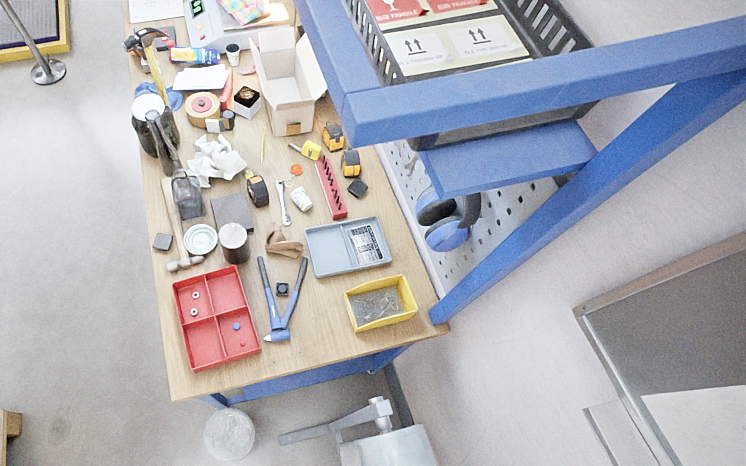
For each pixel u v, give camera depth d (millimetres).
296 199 1226
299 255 1190
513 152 534
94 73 2594
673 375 520
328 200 1232
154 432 1734
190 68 1454
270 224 1177
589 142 540
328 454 1699
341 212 1211
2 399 1790
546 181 613
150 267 2046
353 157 1246
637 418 579
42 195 2221
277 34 1328
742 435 464
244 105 1349
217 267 1175
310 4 351
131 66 1504
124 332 1911
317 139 1362
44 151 2343
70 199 2210
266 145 1352
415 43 610
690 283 476
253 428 1741
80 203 2199
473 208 744
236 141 1359
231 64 1498
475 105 310
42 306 1964
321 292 1143
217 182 1293
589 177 527
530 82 313
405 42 611
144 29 1101
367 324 1049
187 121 1395
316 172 1306
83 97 2511
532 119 551
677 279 489
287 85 1456
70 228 2137
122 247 2091
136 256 2070
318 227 1202
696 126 420
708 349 475
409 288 1068
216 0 1487
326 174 1265
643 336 547
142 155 1338
